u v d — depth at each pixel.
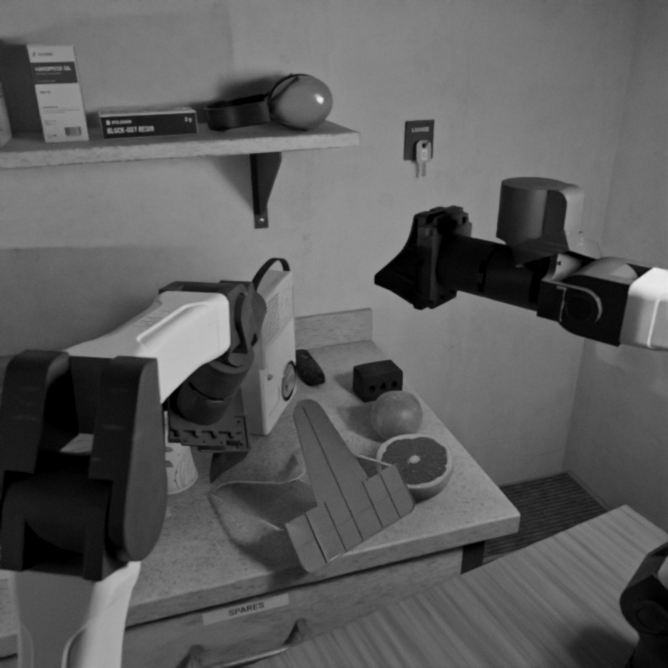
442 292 0.680
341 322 1.334
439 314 1.432
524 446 1.675
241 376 0.655
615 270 0.558
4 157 0.856
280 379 1.078
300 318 1.310
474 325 1.472
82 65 1.038
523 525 1.446
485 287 0.626
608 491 1.576
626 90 1.342
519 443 1.666
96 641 0.385
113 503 0.372
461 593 0.780
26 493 0.382
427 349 1.461
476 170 1.316
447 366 1.497
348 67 1.160
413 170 1.277
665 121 1.257
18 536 0.380
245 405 1.030
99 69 1.047
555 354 1.579
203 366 0.645
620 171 1.391
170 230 1.185
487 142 1.298
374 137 1.226
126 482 0.373
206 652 0.826
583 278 0.549
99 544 0.372
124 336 0.452
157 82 1.080
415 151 1.253
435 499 0.899
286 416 1.102
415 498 0.870
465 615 0.750
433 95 1.227
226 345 0.578
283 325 1.062
